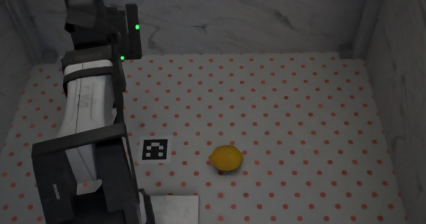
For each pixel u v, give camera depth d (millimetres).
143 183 936
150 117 1044
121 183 462
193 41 1134
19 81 1088
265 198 904
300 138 992
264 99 1065
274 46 1143
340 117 1023
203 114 1044
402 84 882
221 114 1042
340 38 1118
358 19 1070
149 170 955
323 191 909
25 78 1121
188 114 1045
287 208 889
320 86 1083
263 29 1100
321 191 909
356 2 1031
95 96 545
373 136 988
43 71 1150
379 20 1012
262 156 966
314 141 985
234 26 1094
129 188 466
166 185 931
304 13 1059
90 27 653
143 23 1091
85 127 492
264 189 917
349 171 935
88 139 459
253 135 1001
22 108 1076
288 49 1151
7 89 1029
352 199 896
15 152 997
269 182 927
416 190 821
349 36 1113
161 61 1157
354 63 1126
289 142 986
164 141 1000
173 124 1029
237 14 1064
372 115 1023
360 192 905
